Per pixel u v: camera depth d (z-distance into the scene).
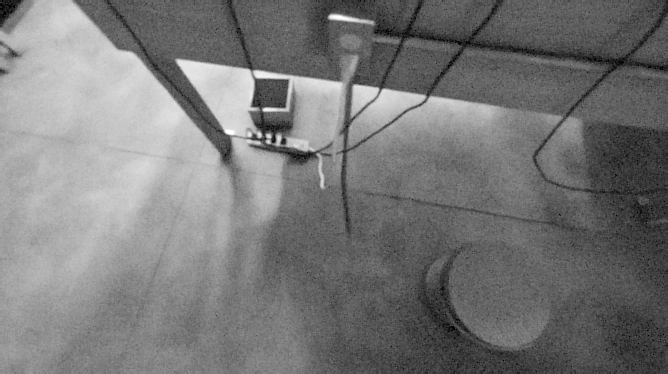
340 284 1.052
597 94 0.539
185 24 0.563
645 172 1.206
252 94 1.218
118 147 1.256
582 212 1.145
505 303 0.776
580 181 1.193
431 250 1.095
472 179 1.197
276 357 0.969
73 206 1.161
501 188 1.183
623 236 1.114
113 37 0.638
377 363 0.962
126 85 1.375
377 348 0.978
